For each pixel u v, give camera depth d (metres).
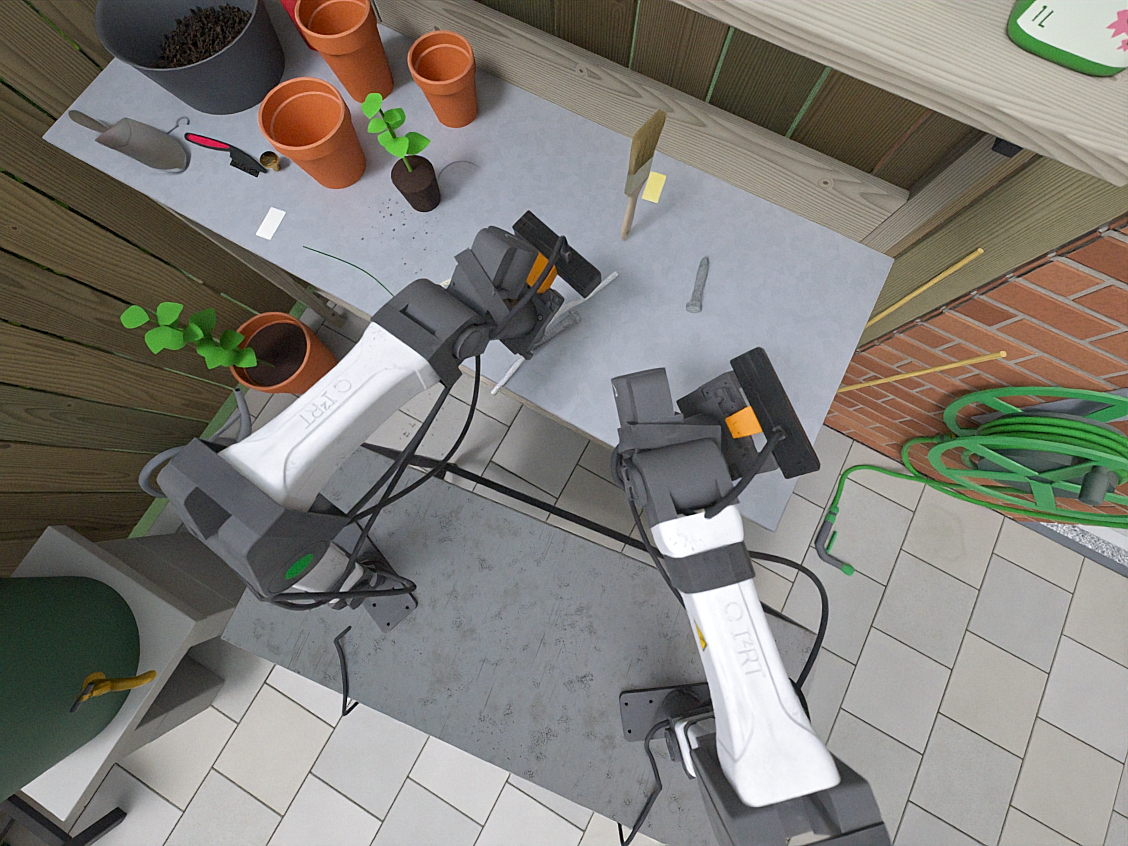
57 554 1.075
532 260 0.410
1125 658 1.378
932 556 1.443
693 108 0.638
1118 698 1.355
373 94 0.557
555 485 1.497
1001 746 1.334
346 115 0.639
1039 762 1.322
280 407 1.558
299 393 1.467
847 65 0.351
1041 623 1.400
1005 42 0.339
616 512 1.477
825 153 0.662
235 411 1.556
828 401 0.650
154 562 1.228
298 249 0.706
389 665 0.660
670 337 0.672
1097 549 1.441
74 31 0.800
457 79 0.655
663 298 0.685
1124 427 0.856
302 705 1.366
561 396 0.654
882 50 0.338
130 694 1.012
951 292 0.774
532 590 0.681
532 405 1.348
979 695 1.360
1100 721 1.343
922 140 0.581
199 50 0.744
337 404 0.317
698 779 0.331
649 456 0.333
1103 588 1.419
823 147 0.655
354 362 0.333
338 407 0.318
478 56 0.751
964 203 0.626
